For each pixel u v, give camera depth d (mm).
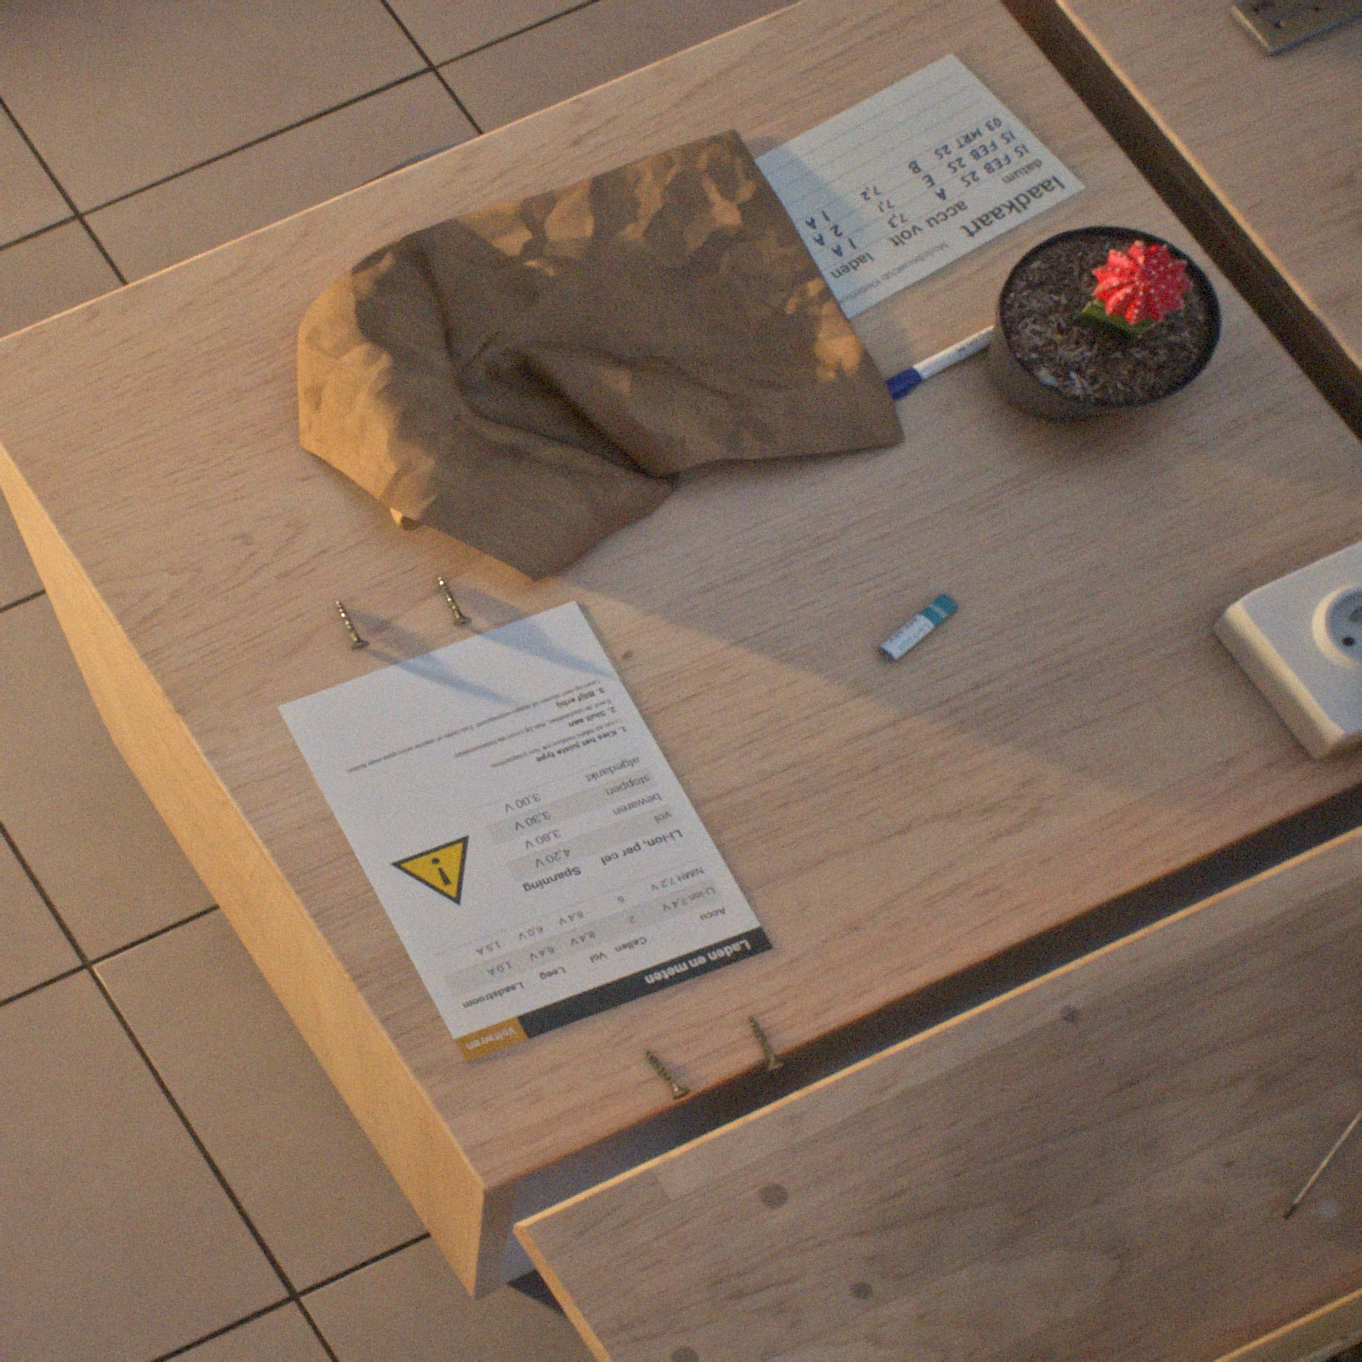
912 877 1476
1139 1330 1356
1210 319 1485
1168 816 1484
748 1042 1451
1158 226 1587
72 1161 2232
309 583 1530
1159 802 1486
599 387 1515
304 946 1606
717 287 1575
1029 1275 1365
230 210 2481
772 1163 1383
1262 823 1482
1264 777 1489
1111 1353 1353
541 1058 1450
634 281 1576
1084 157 1600
